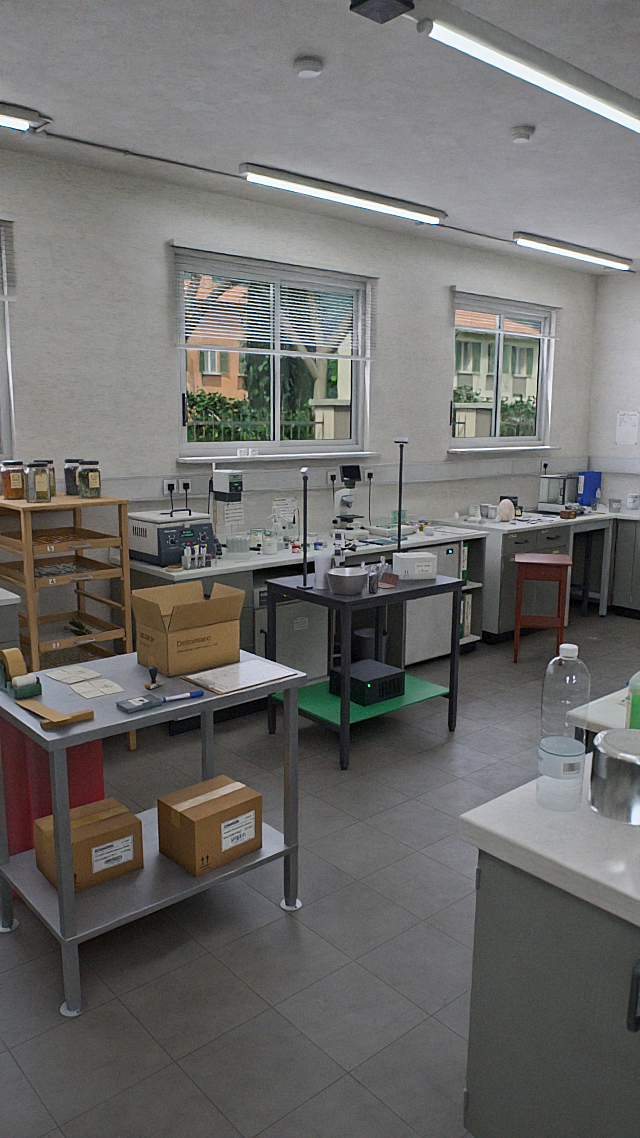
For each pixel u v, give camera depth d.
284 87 3.294
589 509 7.410
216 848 2.694
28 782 2.912
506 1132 1.741
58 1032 2.294
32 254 4.251
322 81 3.231
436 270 6.229
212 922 2.812
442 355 6.408
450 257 6.309
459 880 3.081
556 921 1.580
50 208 4.276
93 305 4.508
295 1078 2.142
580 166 4.296
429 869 3.156
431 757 4.200
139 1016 2.362
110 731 2.296
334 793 3.792
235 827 2.739
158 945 2.685
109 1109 2.036
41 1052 2.219
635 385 7.503
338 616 5.964
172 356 4.873
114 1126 1.986
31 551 3.754
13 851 2.905
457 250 6.349
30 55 2.993
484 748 4.318
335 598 3.932
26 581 3.771
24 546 3.740
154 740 4.392
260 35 2.835
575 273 7.410
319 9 2.647
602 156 4.124
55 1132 1.965
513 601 6.269
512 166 4.316
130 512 4.841
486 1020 1.749
